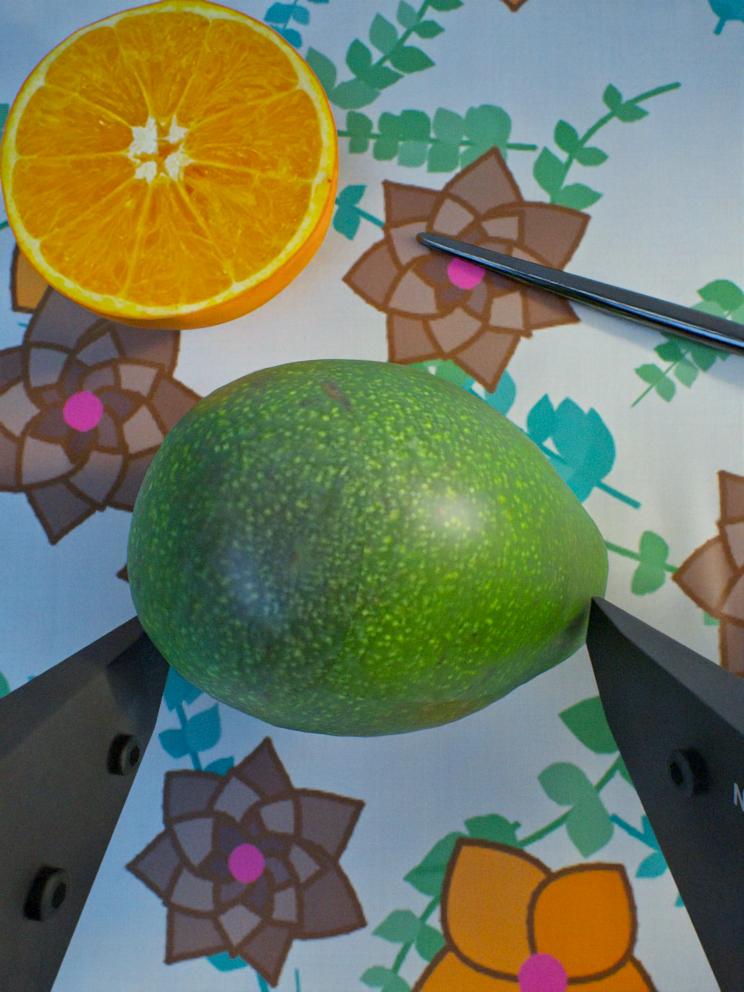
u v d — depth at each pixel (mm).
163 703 161
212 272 138
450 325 169
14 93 178
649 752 102
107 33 145
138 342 170
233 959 155
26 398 170
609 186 171
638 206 170
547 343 167
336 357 169
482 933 154
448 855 156
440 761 158
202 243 139
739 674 158
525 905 154
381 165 173
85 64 144
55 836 89
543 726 158
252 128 141
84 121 143
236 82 142
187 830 158
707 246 169
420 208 172
